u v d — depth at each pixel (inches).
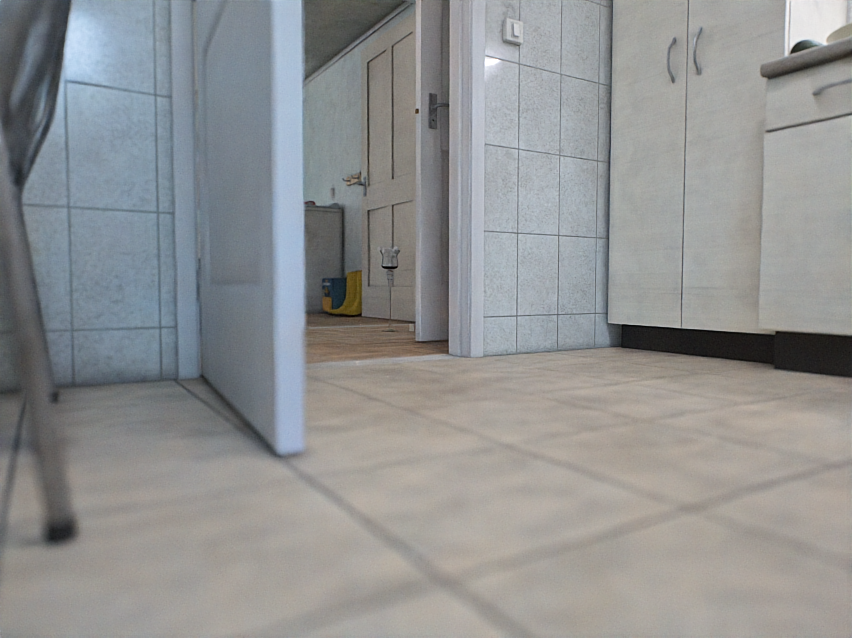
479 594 20.12
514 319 89.63
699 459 35.71
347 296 197.77
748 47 77.63
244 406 44.75
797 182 68.84
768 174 71.56
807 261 68.15
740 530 25.42
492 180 86.46
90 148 60.69
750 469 33.79
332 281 201.85
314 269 212.80
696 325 84.83
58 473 23.81
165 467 34.02
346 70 212.79
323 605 19.41
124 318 62.93
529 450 37.59
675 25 86.42
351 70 209.39
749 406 51.32
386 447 38.27
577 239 95.46
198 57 63.74
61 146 59.41
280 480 31.83
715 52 81.42
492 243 86.94
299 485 30.98
